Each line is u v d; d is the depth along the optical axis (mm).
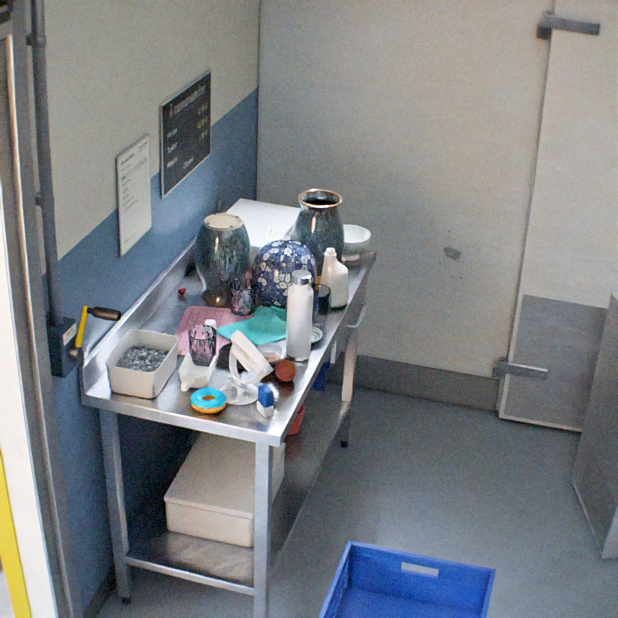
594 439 3635
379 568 2631
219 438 3469
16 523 2716
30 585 2831
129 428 3243
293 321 2953
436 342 4268
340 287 3271
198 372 2937
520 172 3821
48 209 2366
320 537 3591
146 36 2847
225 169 3759
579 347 3994
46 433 2517
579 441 3809
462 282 4107
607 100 3510
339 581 2524
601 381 3580
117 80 2718
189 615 3219
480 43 3634
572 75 3507
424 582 2612
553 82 3540
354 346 3834
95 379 2867
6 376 2466
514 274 4024
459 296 4139
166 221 3269
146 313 3173
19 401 2492
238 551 3181
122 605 3240
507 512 3734
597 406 3615
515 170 3824
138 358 2895
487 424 4243
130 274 3052
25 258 2350
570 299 3913
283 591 3340
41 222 2443
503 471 3958
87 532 3023
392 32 3711
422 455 4041
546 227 3807
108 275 2894
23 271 2369
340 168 4029
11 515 2702
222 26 3449
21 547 2760
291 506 3389
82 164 2608
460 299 4144
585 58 3463
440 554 3524
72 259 2648
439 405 4360
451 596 2610
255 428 2711
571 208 3742
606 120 3545
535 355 4068
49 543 2745
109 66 2652
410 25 3678
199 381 2835
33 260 2311
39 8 2131
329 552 3522
